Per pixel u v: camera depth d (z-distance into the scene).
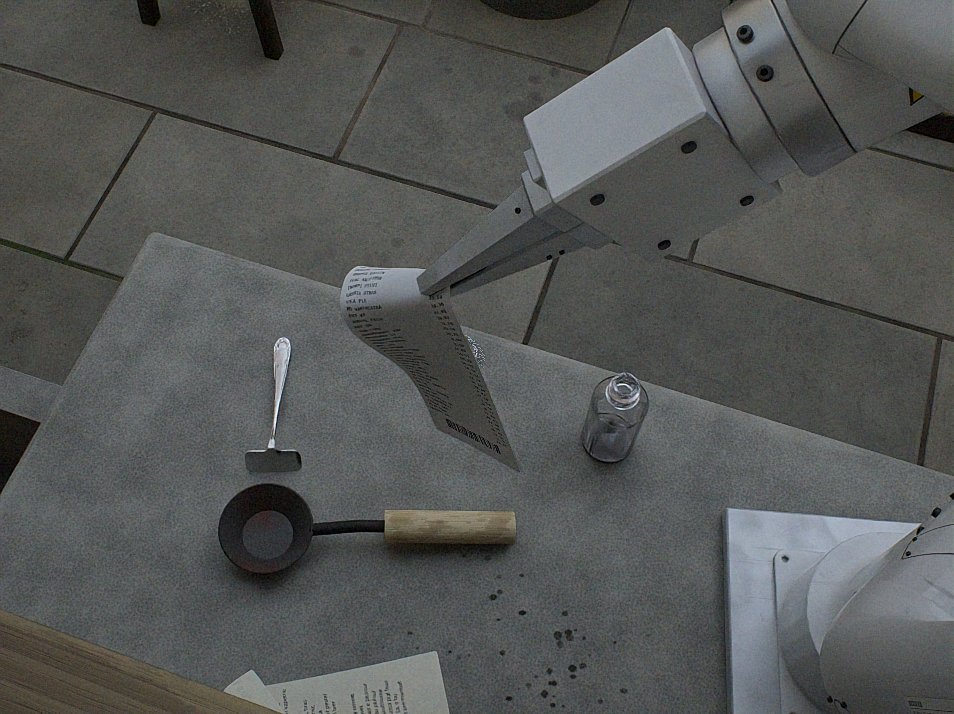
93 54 2.049
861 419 1.710
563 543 0.815
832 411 1.716
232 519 0.802
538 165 0.422
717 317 1.794
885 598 0.509
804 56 0.382
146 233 1.864
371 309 0.525
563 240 0.477
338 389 0.873
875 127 0.395
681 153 0.407
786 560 0.793
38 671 0.315
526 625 0.786
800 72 0.384
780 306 1.804
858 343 1.773
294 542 0.807
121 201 1.894
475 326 1.784
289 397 0.869
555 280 1.825
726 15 0.407
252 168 1.929
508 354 0.888
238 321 0.901
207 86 2.015
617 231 0.454
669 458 0.847
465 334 0.896
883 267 1.840
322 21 2.090
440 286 0.493
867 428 1.703
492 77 2.028
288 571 0.804
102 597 0.794
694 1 2.119
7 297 1.805
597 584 0.800
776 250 1.855
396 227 1.873
